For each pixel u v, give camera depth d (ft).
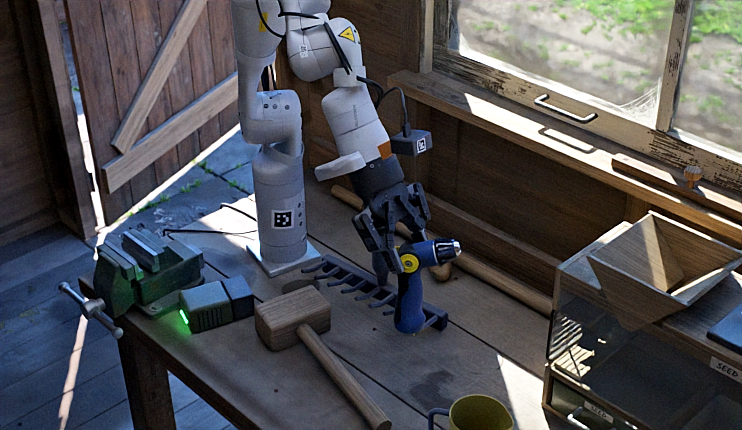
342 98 4.614
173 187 12.398
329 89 7.216
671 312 4.294
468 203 6.594
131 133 11.371
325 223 6.637
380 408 5.186
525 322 5.754
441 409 4.769
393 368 5.440
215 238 6.504
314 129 7.547
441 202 6.408
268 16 5.282
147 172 11.943
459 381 5.348
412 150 4.470
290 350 5.574
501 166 6.232
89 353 9.802
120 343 6.445
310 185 7.043
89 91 10.655
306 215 6.721
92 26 10.458
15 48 10.687
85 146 13.278
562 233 6.071
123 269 5.588
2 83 10.740
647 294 4.354
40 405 9.203
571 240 6.039
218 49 12.703
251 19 5.280
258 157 5.957
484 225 6.182
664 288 4.718
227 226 6.620
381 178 4.662
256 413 5.165
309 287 5.720
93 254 11.211
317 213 6.740
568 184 5.880
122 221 11.764
